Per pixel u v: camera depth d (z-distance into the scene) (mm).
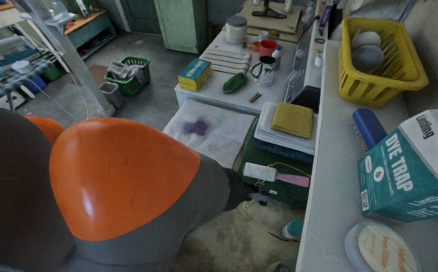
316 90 698
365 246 197
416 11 419
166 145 180
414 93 340
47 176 213
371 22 417
